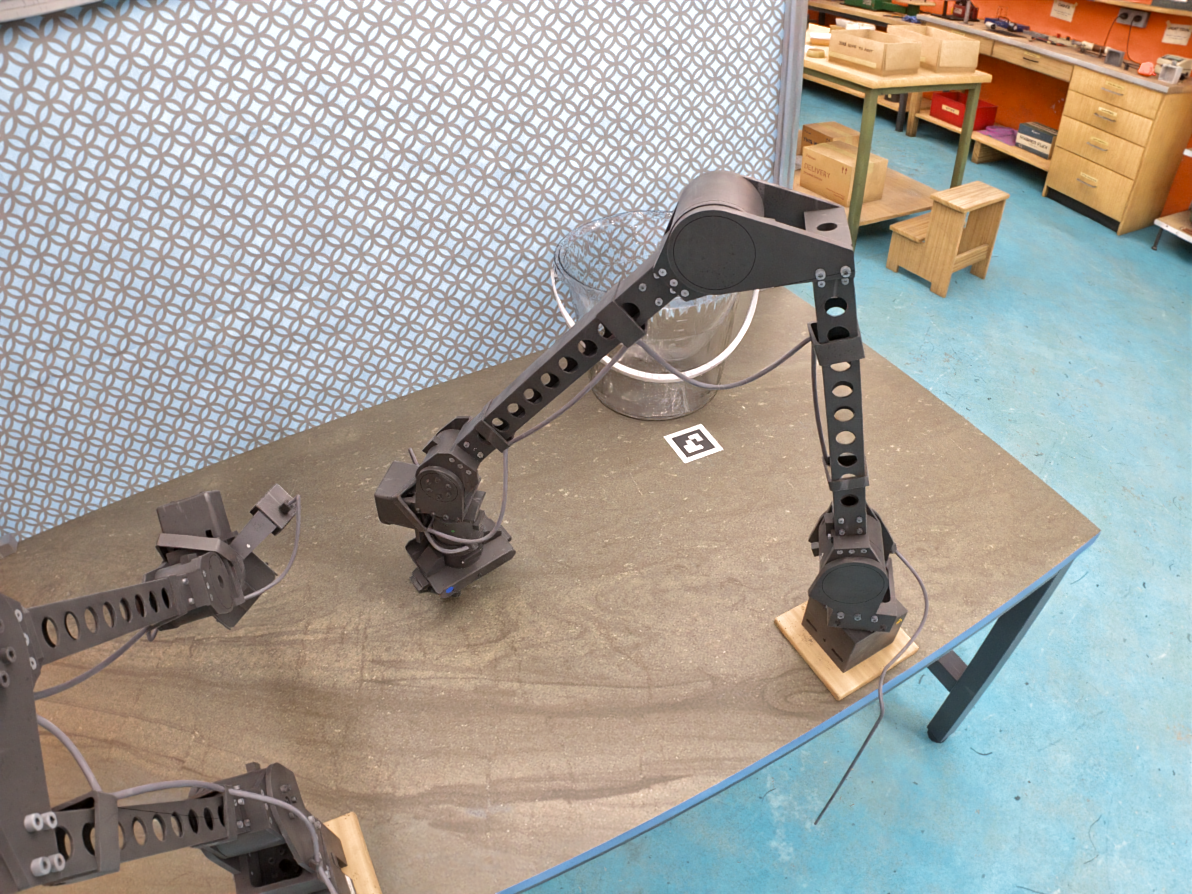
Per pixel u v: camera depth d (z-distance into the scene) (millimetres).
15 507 979
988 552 918
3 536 989
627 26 1003
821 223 504
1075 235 3280
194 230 896
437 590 838
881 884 1196
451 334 1217
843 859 1243
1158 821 1190
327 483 1087
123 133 763
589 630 868
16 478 954
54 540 1015
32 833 218
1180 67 2699
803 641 826
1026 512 967
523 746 757
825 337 545
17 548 1003
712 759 735
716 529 980
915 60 2487
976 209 2760
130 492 1086
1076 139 3292
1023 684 1483
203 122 812
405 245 1075
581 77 1028
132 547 999
